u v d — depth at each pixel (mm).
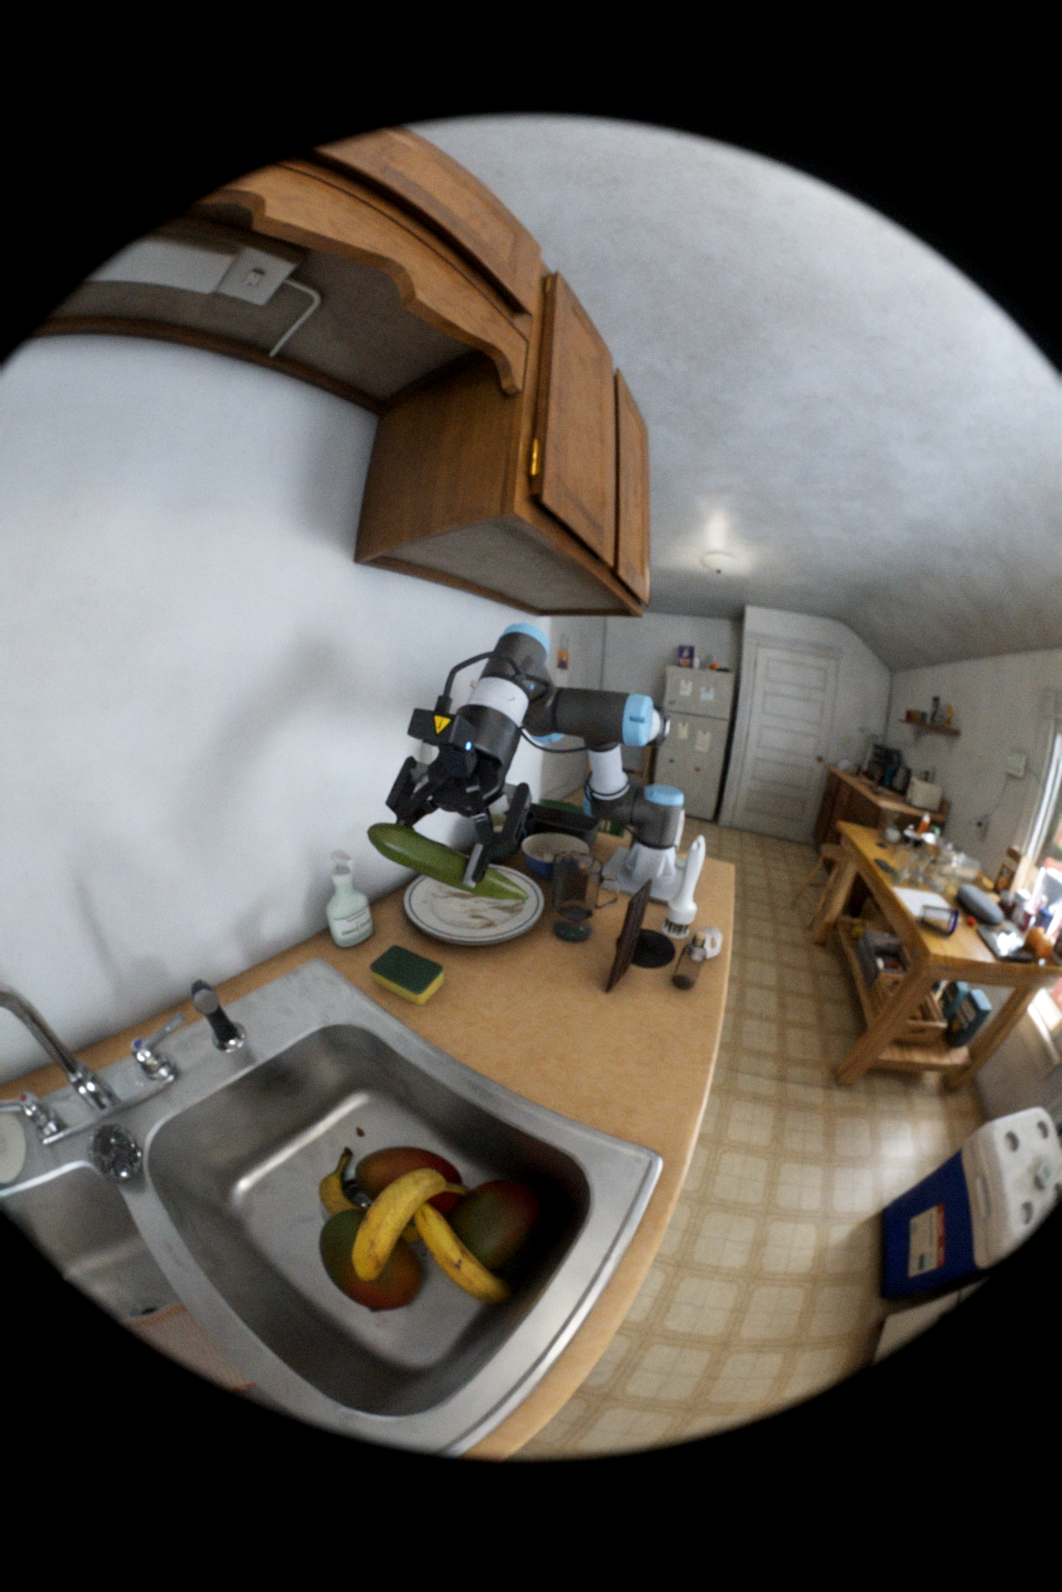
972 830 1097
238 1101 241
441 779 343
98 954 210
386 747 627
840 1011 1170
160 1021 265
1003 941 428
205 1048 263
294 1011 372
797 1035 1113
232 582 319
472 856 316
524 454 306
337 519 415
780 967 1574
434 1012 426
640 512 667
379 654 567
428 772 360
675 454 1046
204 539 263
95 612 176
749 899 2284
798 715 3051
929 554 886
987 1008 476
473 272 122
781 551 1682
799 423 601
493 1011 440
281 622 400
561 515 368
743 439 813
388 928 591
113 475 121
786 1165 565
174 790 314
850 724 2752
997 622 701
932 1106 465
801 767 3143
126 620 214
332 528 414
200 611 295
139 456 135
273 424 257
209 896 367
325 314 140
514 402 281
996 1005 518
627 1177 210
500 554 511
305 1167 257
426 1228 166
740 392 575
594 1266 120
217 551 284
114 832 243
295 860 496
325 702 499
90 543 138
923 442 337
